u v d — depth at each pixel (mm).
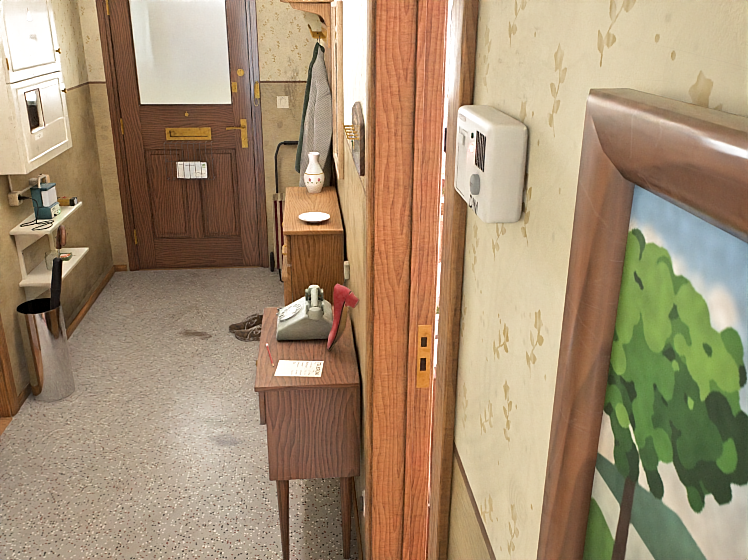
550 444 393
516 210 523
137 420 3330
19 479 2911
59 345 3424
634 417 320
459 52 663
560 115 448
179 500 2791
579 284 346
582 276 342
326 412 2230
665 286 288
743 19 260
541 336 497
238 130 4927
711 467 259
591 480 369
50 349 3392
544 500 407
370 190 1666
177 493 2832
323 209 3180
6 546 2550
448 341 764
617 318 334
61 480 2906
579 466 369
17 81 3170
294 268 2946
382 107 1585
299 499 2800
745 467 238
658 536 301
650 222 299
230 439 3187
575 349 355
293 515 2712
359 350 2337
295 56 4777
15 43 3116
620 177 311
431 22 1528
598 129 317
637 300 313
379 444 1912
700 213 248
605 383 348
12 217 3432
